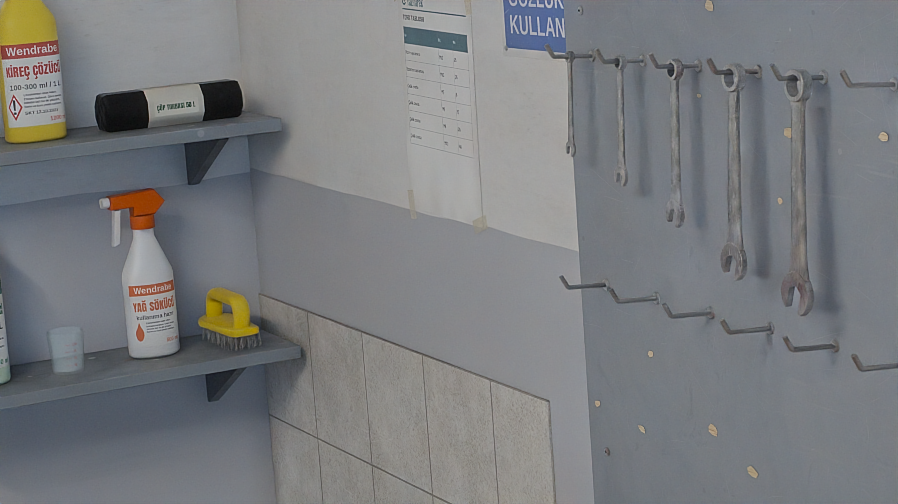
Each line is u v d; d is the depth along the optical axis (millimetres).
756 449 2337
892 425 2122
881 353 2121
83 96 3469
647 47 2418
